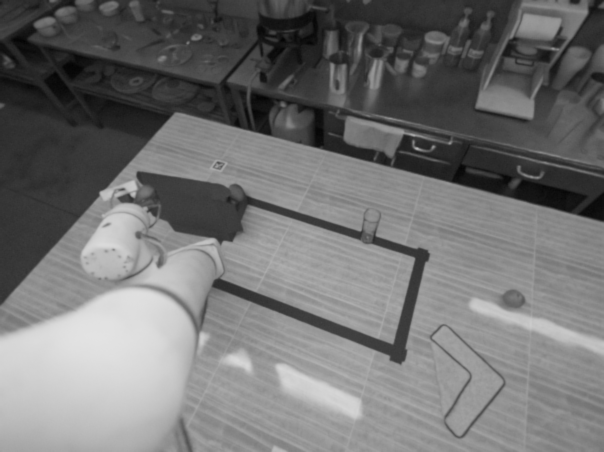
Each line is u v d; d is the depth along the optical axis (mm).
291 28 1705
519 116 1518
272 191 1363
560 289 1085
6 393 206
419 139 1608
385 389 953
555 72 1691
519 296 1027
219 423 927
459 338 1016
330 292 1117
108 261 672
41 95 3242
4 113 3117
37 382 209
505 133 1491
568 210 1650
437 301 1083
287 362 1005
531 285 1097
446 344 1008
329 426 911
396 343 1019
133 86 2472
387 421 910
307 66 1841
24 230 2377
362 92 1696
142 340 250
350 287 1123
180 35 2182
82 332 235
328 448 884
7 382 210
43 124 3003
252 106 2954
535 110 1562
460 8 1633
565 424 887
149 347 250
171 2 2419
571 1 1260
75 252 1251
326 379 974
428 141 1596
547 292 1081
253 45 2087
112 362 226
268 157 1467
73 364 217
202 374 998
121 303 295
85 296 1153
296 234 1246
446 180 1775
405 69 1742
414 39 1717
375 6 1777
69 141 2863
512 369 965
